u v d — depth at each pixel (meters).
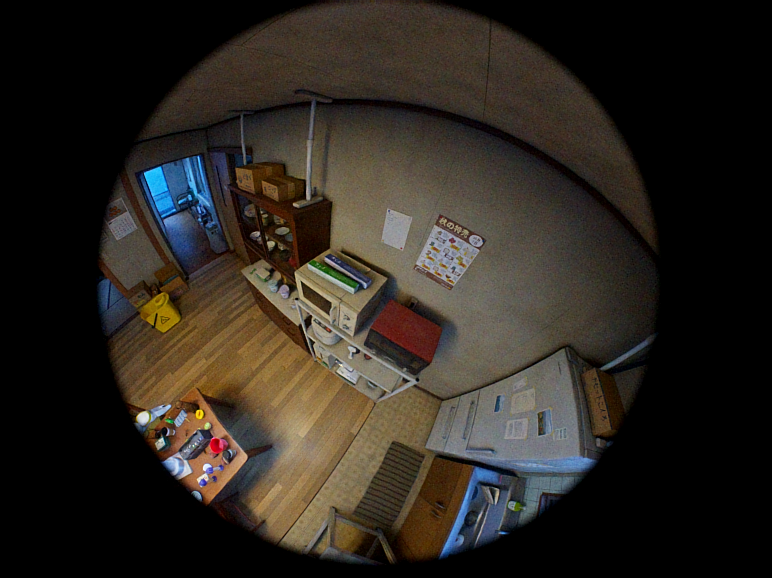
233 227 2.157
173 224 2.982
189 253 2.478
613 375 0.486
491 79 0.163
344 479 1.034
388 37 0.127
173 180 2.812
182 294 1.852
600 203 0.321
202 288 2.077
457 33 0.087
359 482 1.036
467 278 0.841
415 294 1.090
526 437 0.532
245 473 0.795
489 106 0.275
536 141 0.321
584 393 0.433
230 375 1.439
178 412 0.596
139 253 1.135
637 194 0.126
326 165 0.869
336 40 0.141
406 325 0.830
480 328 0.964
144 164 0.769
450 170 0.604
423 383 1.776
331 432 1.366
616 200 0.235
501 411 0.845
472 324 0.982
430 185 0.684
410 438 1.451
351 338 0.935
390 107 0.541
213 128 1.178
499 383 1.059
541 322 0.713
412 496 0.968
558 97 0.108
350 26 0.105
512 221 0.581
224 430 0.687
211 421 0.686
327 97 0.546
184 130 0.978
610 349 0.481
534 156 0.401
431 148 0.586
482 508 0.577
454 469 0.907
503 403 0.879
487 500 0.624
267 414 1.307
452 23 0.072
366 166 0.770
